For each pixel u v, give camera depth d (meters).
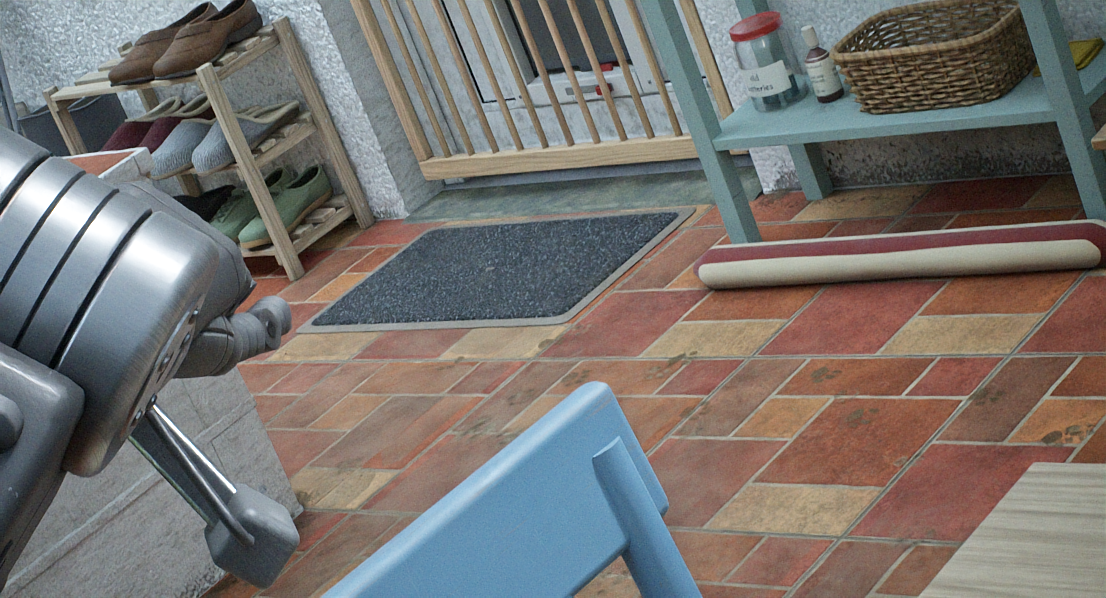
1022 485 1.367
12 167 0.567
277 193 4.794
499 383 3.862
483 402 3.821
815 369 3.471
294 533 0.622
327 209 4.838
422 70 4.780
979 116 3.517
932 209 3.857
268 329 0.770
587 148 4.473
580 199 4.523
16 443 0.542
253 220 4.772
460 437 3.717
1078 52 3.559
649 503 1.279
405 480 3.650
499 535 1.221
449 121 4.826
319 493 3.726
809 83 3.943
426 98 4.688
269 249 4.736
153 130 4.876
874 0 3.853
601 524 1.264
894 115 3.653
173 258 0.568
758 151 4.169
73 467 0.575
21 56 5.363
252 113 4.821
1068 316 3.325
